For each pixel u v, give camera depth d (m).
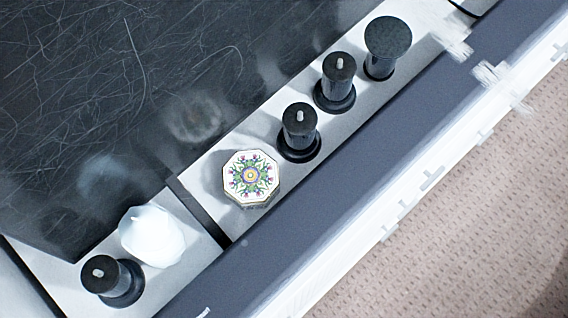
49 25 0.420
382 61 0.867
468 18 0.988
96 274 0.724
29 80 0.447
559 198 1.866
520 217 1.844
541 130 1.948
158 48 0.546
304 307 1.643
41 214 0.613
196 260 0.845
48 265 0.843
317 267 0.841
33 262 0.844
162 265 0.816
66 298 0.826
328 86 0.866
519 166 1.904
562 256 1.800
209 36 0.600
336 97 0.891
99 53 0.486
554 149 1.925
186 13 0.538
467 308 1.746
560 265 1.791
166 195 0.879
